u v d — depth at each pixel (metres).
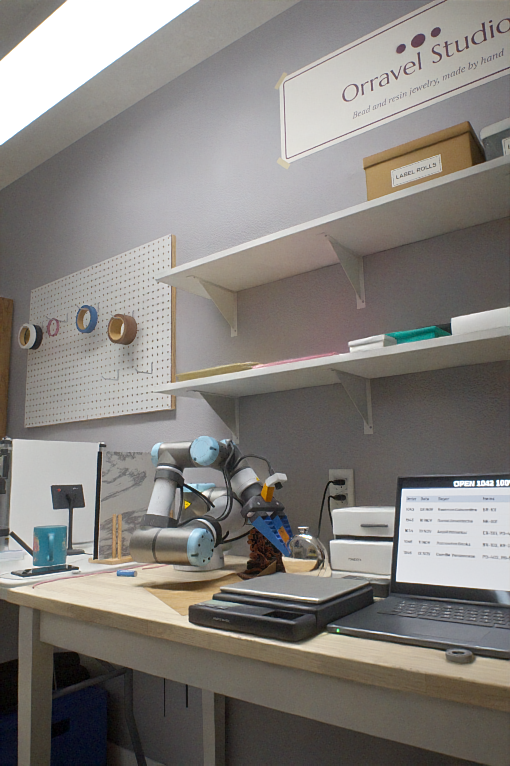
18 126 1.637
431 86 1.404
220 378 1.401
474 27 1.351
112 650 0.978
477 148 1.171
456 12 1.385
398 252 1.408
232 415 1.653
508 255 1.240
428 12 1.434
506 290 1.234
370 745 1.292
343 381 1.319
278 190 1.674
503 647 0.648
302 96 1.660
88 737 1.660
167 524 1.173
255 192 1.730
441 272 1.332
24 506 1.712
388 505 1.342
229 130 1.835
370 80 1.519
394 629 0.744
